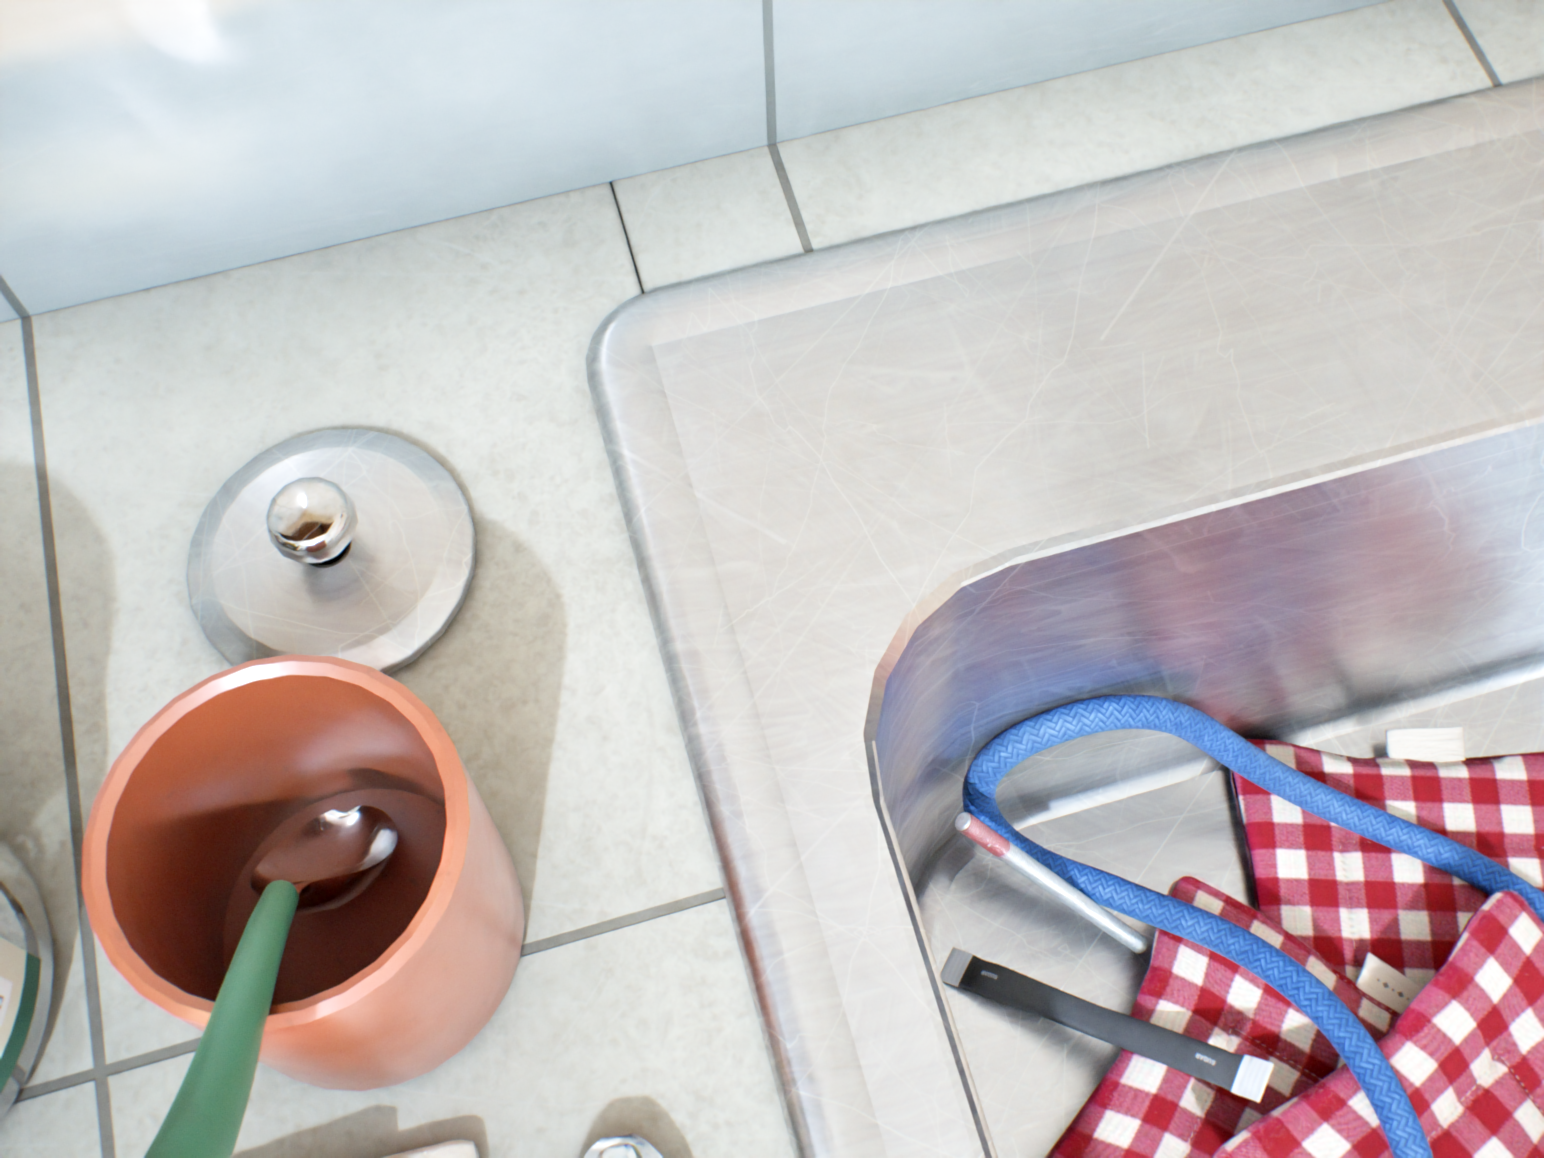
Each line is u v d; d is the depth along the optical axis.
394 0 0.400
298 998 0.366
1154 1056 0.512
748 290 0.457
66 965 0.382
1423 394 0.445
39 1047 0.374
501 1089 0.370
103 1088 0.370
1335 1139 0.485
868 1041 0.372
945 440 0.439
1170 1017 0.526
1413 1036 0.499
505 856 0.363
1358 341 0.452
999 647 0.465
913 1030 0.373
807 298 0.457
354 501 0.424
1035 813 0.580
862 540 0.426
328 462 0.430
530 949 0.383
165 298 0.462
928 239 0.465
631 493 0.430
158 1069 0.372
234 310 0.460
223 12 0.388
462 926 0.322
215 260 0.460
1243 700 0.556
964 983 0.551
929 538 0.426
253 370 0.451
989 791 0.522
